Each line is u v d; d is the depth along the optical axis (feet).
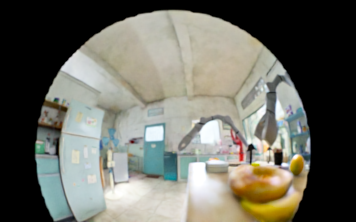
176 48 2.665
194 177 0.993
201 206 0.374
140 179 7.866
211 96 8.654
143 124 10.659
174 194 4.943
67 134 0.857
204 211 0.323
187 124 9.272
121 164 6.086
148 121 10.495
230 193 0.447
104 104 8.469
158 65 4.502
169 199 4.277
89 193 1.543
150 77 5.970
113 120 12.100
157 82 6.867
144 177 8.729
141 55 3.012
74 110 0.940
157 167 9.882
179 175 7.311
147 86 7.329
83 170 1.513
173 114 9.725
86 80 2.555
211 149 8.498
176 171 7.486
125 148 11.087
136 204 3.407
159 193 5.045
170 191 5.420
